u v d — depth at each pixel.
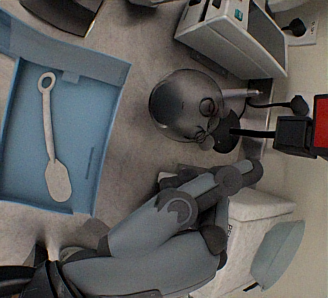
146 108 0.301
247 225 0.208
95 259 0.093
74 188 0.235
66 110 0.212
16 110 0.164
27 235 0.204
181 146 0.354
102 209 0.285
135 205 0.319
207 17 0.233
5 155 0.163
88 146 0.239
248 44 0.260
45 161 0.205
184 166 0.361
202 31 0.258
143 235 0.099
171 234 0.105
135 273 0.091
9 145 0.165
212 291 0.206
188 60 0.329
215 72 0.371
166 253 0.098
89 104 0.230
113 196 0.293
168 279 0.096
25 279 0.074
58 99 0.201
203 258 0.102
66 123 0.215
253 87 0.440
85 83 0.220
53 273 0.082
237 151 0.452
